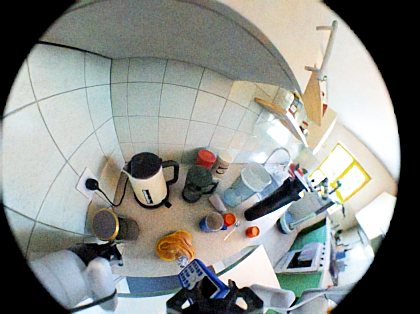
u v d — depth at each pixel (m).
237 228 0.362
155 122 0.369
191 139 0.492
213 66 0.214
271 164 1.038
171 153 0.525
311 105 0.320
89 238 0.080
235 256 0.754
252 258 0.241
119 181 0.368
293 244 0.752
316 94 0.181
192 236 0.301
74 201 0.079
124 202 0.309
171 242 0.235
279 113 0.301
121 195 0.325
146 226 0.276
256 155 0.793
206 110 0.391
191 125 0.431
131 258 0.154
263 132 0.586
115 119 0.284
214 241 0.299
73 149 0.092
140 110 0.306
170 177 0.499
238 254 0.778
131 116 0.309
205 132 0.481
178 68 0.230
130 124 0.331
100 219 0.121
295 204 1.300
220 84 0.309
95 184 0.153
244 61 0.114
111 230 0.119
